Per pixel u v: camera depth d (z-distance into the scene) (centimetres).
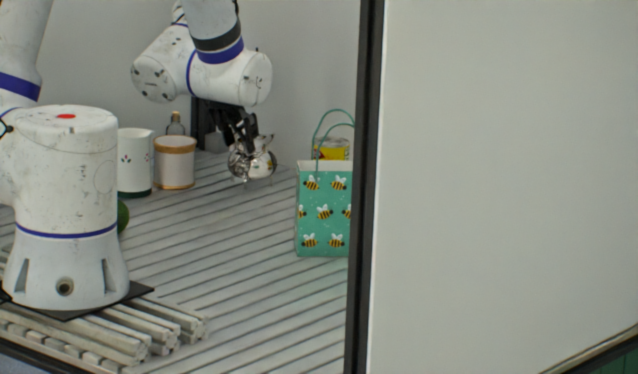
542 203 275.2
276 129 386.5
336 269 327.0
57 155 285.2
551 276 281.9
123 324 289.8
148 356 283.1
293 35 378.5
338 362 286.2
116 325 286.4
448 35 247.0
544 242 278.1
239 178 377.3
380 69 238.1
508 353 276.8
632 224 298.6
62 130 284.4
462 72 251.5
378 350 249.9
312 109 379.2
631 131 291.8
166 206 358.5
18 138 288.5
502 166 264.4
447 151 252.7
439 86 247.9
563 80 272.5
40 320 293.4
